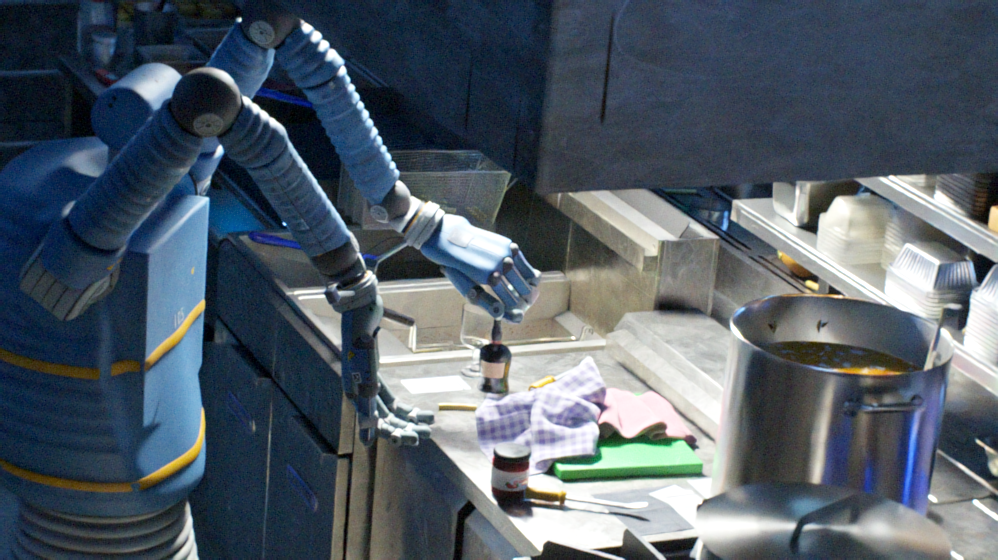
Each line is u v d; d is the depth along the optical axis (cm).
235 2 821.3
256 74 431.9
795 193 449.8
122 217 387.7
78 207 391.8
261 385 506.8
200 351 452.9
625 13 216.5
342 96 431.7
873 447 366.6
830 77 227.7
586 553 381.8
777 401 367.7
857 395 363.1
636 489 417.3
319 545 479.9
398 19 247.5
